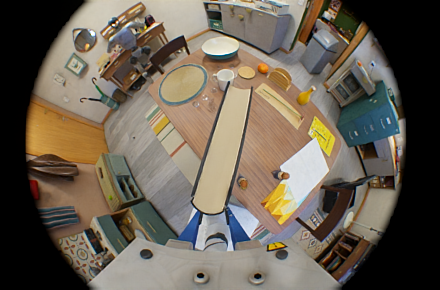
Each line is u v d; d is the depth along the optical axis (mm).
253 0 819
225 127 126
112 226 495
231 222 85
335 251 449
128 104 1615
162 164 1306
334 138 416
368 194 600
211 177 110
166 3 769
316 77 1268
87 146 1026
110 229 456
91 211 574
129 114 1558
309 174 412
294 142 458
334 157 403
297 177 423
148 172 1312
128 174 1242
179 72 613
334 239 686
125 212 801
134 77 1414
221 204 101
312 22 819
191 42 1743
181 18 1204
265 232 989
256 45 1402
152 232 813
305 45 1443
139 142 1416
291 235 917
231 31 1459
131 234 750
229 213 105
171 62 1664
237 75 563
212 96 553
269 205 419
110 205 817
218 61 602
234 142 120
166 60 1704
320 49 790
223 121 128
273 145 470
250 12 864
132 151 1408
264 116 500
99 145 1321
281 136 472
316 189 394
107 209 809
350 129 821
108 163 1017
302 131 461
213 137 123
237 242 54
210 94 557
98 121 1524
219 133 124
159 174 1287
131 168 1360
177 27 1343
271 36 1044
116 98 1449
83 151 904
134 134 1458
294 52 1420
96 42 543
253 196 440
